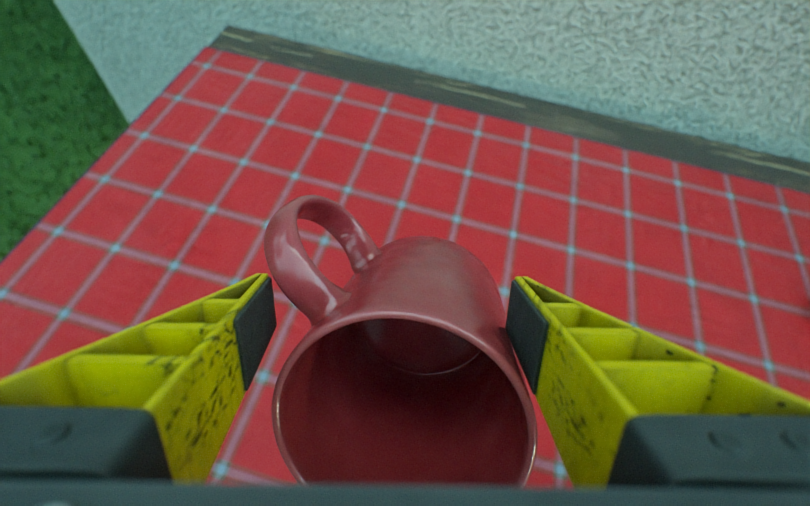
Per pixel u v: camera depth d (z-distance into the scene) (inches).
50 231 20.46
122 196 21.90
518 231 22.57
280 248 5.00
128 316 18.43
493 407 6.31
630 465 2.61
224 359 3.79
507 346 4.75
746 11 23.34
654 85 28.17
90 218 21.03
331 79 28.42
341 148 24.96
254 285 4.73
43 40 78.54
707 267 22.20
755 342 20.00
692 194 25.04
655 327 20.05
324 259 20.74
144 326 3.76
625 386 3.27
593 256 22.04
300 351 4.59
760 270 22.35
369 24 30.50
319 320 4.98
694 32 24.92
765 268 22.44
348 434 6.32
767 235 23.72
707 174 26.07
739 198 25.15
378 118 26.64
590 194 24.43
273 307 5.22
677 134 28.03
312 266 4.92
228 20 33.74
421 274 5.50
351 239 7.45
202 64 28.28
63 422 2.50
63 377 3.24
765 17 23.32
